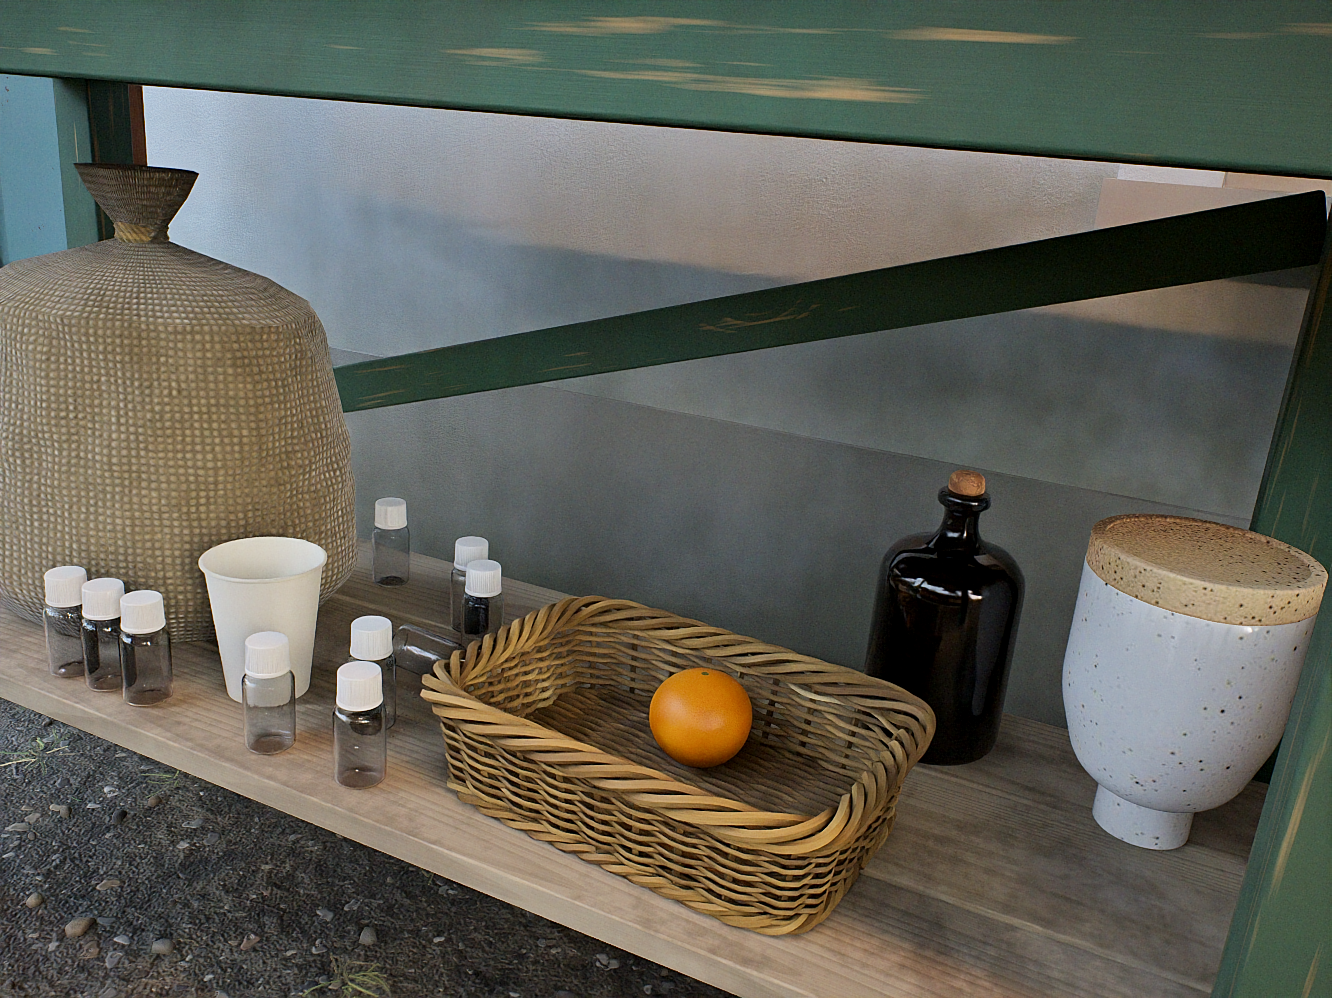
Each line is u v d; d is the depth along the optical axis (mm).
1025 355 1134
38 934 1022
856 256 1184
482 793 731
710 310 994
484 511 1478
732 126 449
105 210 908
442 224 1399
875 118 423
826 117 431
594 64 467
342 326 1509
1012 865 728
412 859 712
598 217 1303
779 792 762
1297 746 419
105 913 1055
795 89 434
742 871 680
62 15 590
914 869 716
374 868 1147
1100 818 776
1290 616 665
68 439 860
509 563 1481
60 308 841
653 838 662
